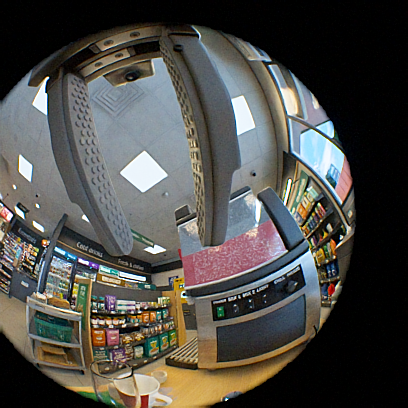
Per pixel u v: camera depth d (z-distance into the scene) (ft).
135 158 5.104
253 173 5.337
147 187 6.538
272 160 4.452
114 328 2.871
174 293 6.360
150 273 16.576
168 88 2.528
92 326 2.158
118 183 6.217
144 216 8.578
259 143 3.876
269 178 5.578
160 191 6.825
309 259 0.309
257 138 3.694
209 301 0.823
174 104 3.129
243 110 2.732
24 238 8.634
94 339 1.836
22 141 2.237
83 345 1.580
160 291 6.900
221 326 0.584
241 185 6.344
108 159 5.006
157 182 6.287
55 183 5.504
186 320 7.762
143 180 6.153
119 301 3.734
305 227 2.688
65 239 8.827
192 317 7.661
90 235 10.707
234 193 1.251
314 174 1.432
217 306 0.739
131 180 6.106
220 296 0.788
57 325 1.298
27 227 9.649
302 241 0.443
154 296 6.262
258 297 0.543
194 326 6.934
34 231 10.595
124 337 2.615
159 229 9.992
